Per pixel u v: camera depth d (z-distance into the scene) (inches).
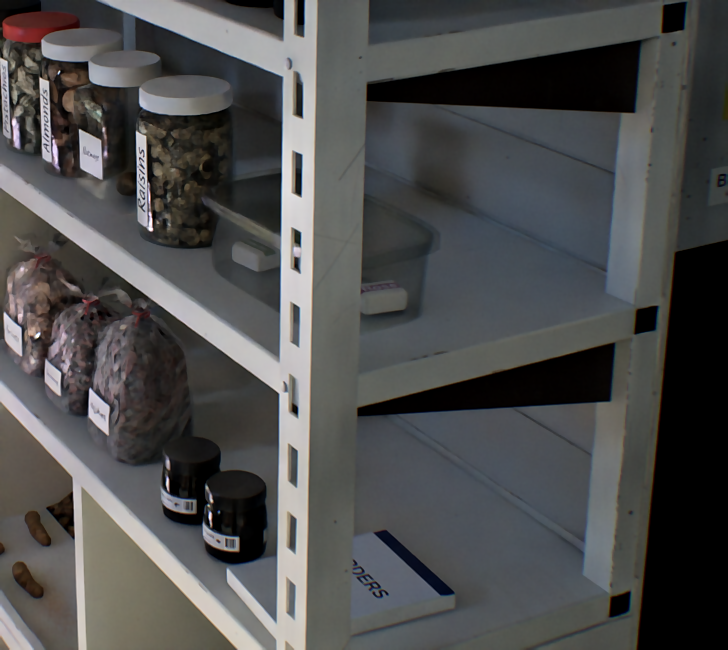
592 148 45.76
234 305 44.86
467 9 40.91
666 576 76.86
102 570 57.63
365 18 37.31
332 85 37.46
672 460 74.69
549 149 47.48
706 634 79.40
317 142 37.74
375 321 43.47
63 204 53.52
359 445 55.89
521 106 40.97
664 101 42.14
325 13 36.80
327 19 36.87
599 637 47.05
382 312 43.51
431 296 44.98
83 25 76.93
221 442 56.45
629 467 45.59
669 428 73.97
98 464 55.23
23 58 57.44
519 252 47.95
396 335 42.55
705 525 77.00
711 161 63.83
